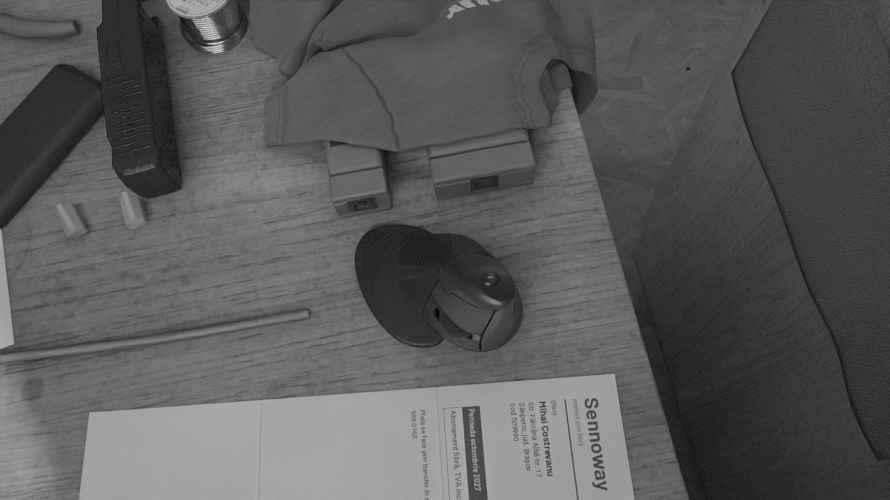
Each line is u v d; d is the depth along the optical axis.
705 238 0.875
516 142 0.431
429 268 0.380
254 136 0.475
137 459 0.398
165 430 0.403
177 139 0.477
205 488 0.390
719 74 0.759
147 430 0.403
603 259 0.426
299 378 0.410
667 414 1.110
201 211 0.456
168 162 0.444
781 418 0.755
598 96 1.338
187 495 0.389
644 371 0.399
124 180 0.431
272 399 0.406
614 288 0.419
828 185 0.454
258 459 0.394
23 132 0.470
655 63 1.357
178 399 0.410
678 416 1.108
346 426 0.397
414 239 0.420
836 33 0.416
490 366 0.406
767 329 0.750
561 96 0.471
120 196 0.463
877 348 0.435
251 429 0.400
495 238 0.436
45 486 0.396
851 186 0.429
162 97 0.468
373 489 0.384
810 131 0.466
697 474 1.074
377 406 0.400
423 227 0.442
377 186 0.423
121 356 0.422
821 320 0.639
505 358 0.407
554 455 0.385
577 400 0.395
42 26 0.506
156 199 0.461
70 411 0.411
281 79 0.491
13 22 0.508
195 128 0.480
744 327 0.808
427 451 0.390
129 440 0.402
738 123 0.731
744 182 0.742
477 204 0.445
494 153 0.427
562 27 0.493
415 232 0.435
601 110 1.326
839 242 0.447
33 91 0.483
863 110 0.405
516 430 0.391
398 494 0.382
